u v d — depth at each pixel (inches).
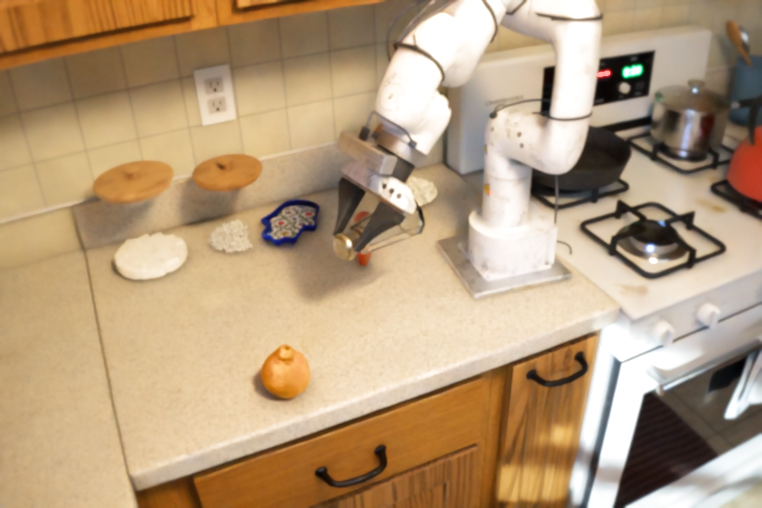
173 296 47.81
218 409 38.70
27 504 33.07
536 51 60.10
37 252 52.26
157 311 46.42
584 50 37.46
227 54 50.90
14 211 49.53
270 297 47.42
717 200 57.82
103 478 34.58
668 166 63.35
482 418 47.39
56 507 32.97
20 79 45.20
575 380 48.55
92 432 37.27
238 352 42.75
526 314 45.09
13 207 49.35
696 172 62.27
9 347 43.49
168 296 47.82
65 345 43.59
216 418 38.12
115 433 37.24
